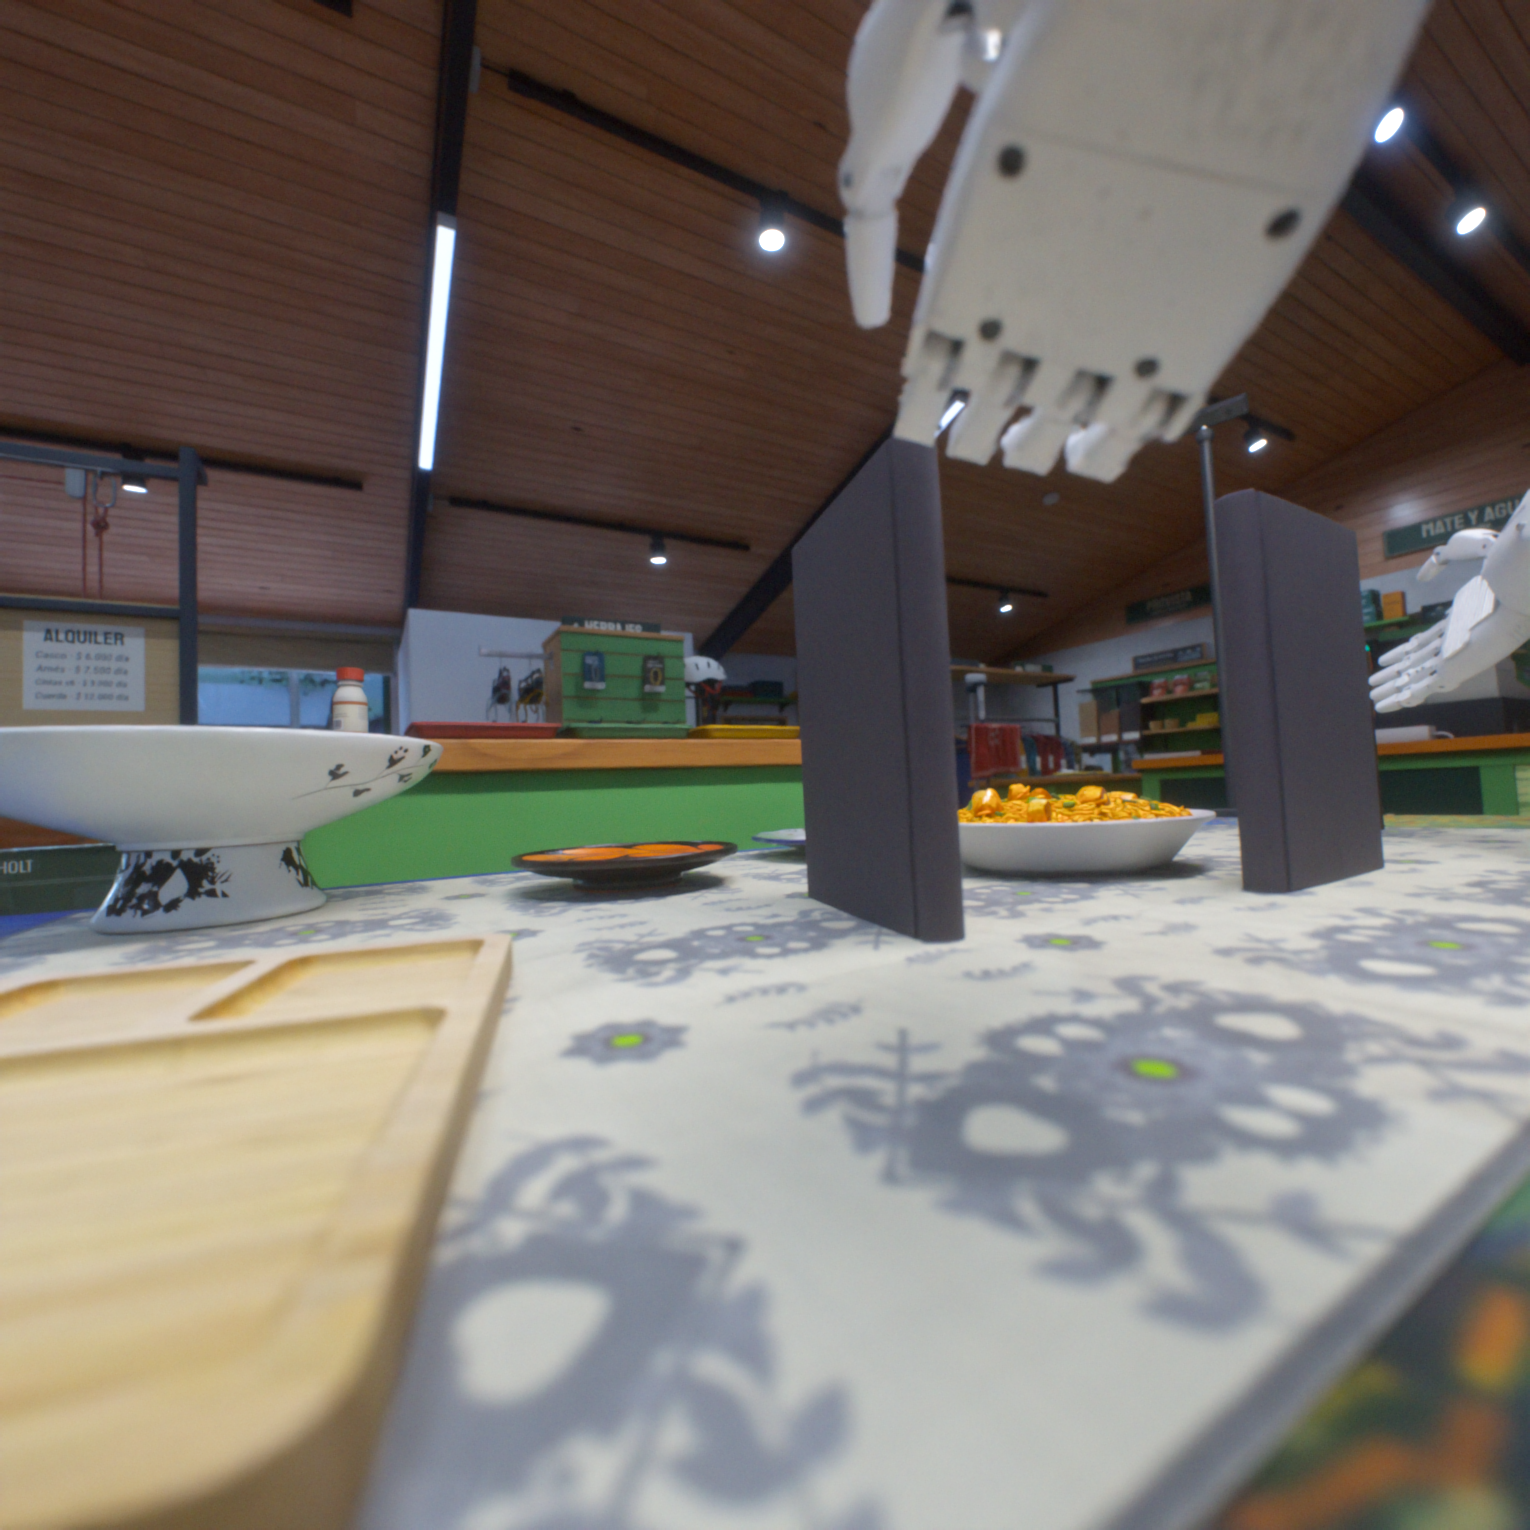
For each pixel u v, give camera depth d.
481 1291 0.098
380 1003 0.193
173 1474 0.056
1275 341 3.867
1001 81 0.134
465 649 3.325
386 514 3.962
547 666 3.086
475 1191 0.124
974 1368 0.081
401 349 3.004
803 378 3.546
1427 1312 0.087
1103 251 0.149
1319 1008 0.199
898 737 0.321
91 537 3.727
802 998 0.232
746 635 6.247
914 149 0.177
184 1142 0.131
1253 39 0.116
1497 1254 0.097
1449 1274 0.093
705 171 2.500
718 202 2.651
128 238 2.414
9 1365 0.078
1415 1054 0.164
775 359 3.407
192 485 2.202
